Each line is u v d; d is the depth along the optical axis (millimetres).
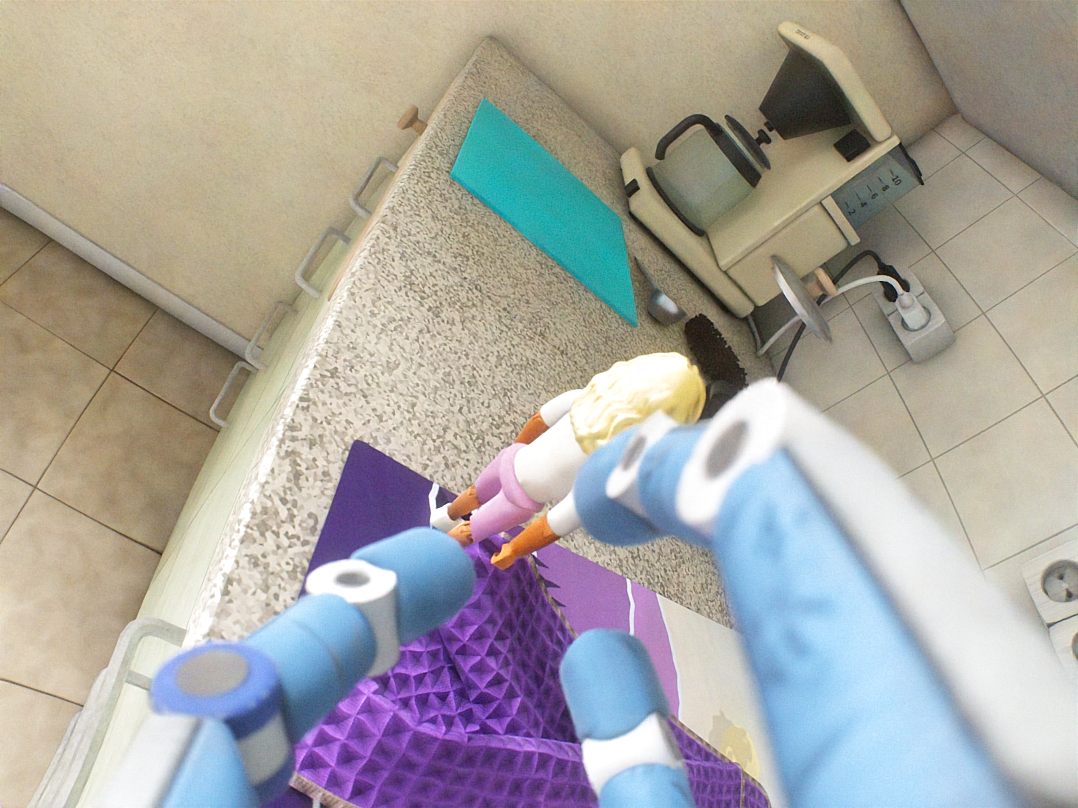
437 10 750
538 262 463
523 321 399
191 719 57
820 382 789
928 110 806
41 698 658
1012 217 639
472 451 294
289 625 81
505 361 356
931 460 602
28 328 892
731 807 273
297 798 150
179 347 1143
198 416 1104
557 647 248
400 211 359
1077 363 501
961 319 648
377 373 273
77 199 946
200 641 158
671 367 169
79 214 971
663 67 807
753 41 765
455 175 432
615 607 308
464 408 306
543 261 471
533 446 204
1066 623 382
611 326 500
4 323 858
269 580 185
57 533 789
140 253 1049
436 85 837
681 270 774
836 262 873
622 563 335
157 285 1103
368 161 930
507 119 592
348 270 320
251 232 1026
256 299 1142
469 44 790
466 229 408
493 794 176
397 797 162
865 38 737
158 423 1030
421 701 198
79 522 827
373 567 104
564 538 309
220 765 53
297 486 212
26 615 695
